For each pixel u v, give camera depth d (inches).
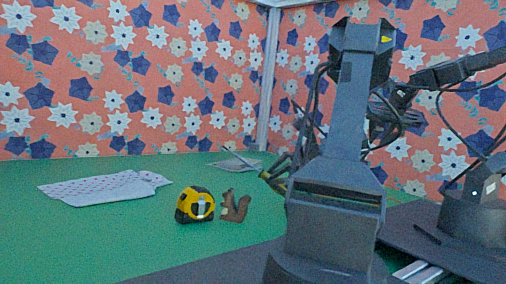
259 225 30.50
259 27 64.88
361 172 14.69
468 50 41.75
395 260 26.41
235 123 64.99
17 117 42.85
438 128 44.40
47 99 44.61
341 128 16.37
